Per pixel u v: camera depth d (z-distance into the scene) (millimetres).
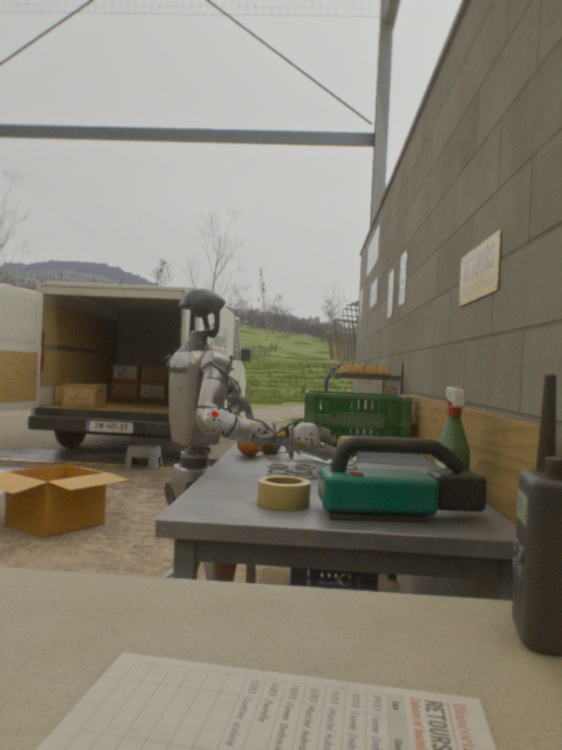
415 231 2930
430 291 2476
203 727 286
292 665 353
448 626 419
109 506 4354
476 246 1793
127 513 4175
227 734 282
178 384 1774
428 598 470
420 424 2131
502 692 334
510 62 1546
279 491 1154
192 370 1714
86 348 7766
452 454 1151
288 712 302
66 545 3390
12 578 472
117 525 3856
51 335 6725
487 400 1609
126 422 6293
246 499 1240
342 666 355
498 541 1018
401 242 3401
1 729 280
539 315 1266
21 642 366
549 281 1220
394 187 3840
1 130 6673
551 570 378
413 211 3021
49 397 6766
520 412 1352
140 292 6347
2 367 5742
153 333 8948
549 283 1220
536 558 382
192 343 1777
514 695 331
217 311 1789
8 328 5807
